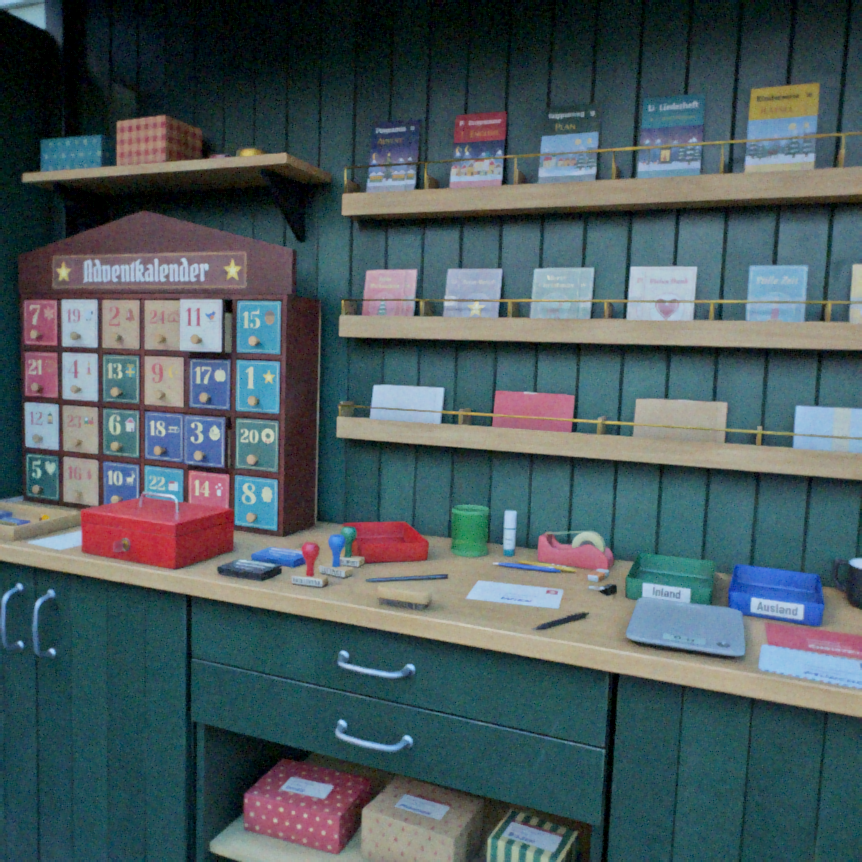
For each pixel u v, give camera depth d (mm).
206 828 1570
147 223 1881
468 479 1824
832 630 1284
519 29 1701
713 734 1149
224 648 1481
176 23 2041
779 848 1126
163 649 1539
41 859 1717
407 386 1855
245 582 1434
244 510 1828
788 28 1503
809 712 1097
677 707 1166
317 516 1988
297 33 1909
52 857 1703
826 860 1103
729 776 1145
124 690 1586
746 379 1578
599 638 1207
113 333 1909
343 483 1952
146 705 1567
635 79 1617
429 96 1792
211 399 1841
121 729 1598
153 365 1900
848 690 1045
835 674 1094
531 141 1709
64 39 2132
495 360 1781
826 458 1468
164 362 1886
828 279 1511
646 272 1625
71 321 1990
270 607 1392
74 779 1660
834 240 1501
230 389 1819
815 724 1095
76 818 1666
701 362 1609
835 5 1470
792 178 1455
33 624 1608
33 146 2123
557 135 1669
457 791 1802
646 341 1577
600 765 1218
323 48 1884
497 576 1534
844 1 1464
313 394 1878
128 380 1933
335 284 1919
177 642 1524
